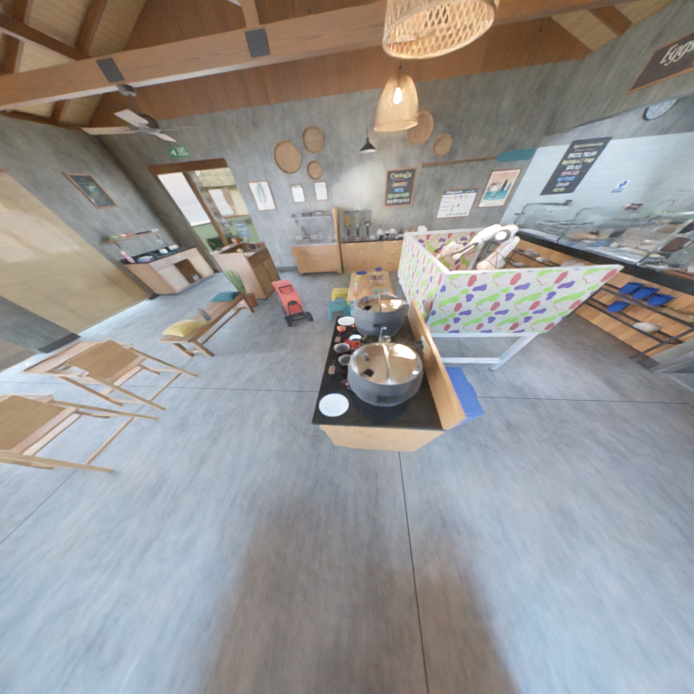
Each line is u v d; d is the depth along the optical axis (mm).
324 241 4157
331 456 1457
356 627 879
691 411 1534
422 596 933
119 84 1900
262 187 3760
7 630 939
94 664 852
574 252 2519
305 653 838
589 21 2139
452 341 2411
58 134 2909
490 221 3978
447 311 1335
